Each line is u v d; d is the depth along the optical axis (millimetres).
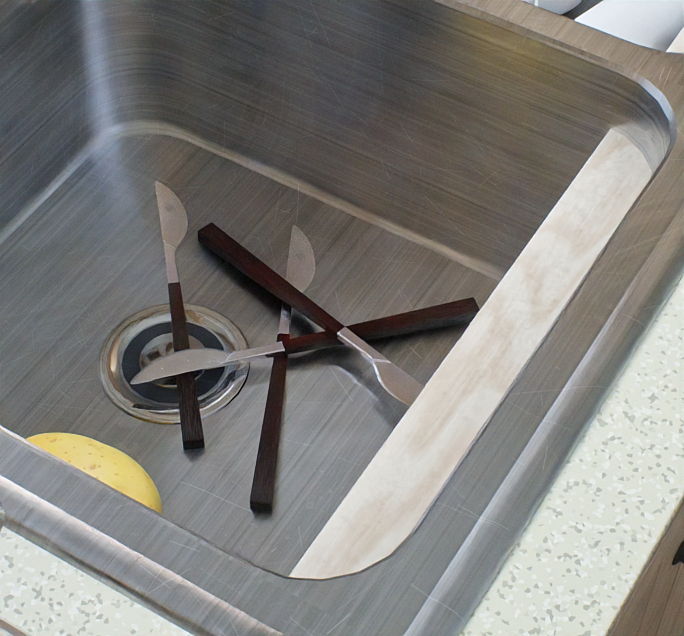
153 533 652
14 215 1010
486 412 743
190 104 1046
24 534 652
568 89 867
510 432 686
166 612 628
